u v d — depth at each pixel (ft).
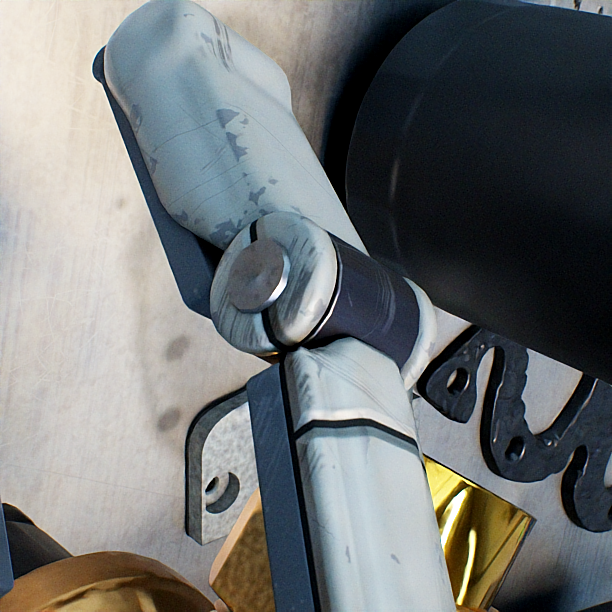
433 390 1.133
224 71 0.378
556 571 1.390
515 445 1.252
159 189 0.363
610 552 1.451
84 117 0.827
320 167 0.383
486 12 0.929
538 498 1.321
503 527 0.512
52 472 0.904
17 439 0.875
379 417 0.310
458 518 0.503
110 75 0.396
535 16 0.900
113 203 0.863
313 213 0.342
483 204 0.840
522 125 0.825
